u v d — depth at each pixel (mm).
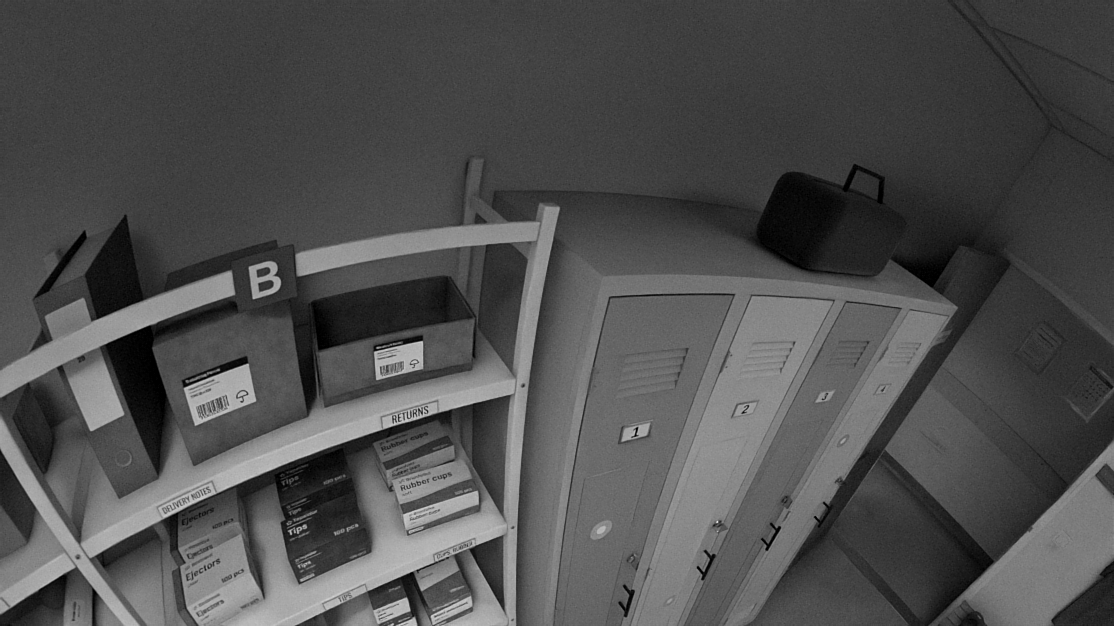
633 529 1242
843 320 1095
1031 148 1528
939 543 3918
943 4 752
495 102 560
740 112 882
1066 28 584
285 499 740
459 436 1147
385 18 297
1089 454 3081
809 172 1171
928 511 4116
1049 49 745
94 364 213
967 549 4039
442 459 1002
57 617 398
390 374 612
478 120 572
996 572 2683
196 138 230
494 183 710
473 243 511
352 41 296
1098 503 2160
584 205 793
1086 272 1721
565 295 696
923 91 1049
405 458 927
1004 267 1864
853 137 1120
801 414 1341
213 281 276
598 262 642
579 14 485
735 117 889
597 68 611
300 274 362
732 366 993
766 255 931
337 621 1068
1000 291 2982
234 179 334
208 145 255
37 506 198
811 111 971
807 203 841
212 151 268
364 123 433
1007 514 3701
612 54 598
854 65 877
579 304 680
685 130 857
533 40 489
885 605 3265
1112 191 1449
